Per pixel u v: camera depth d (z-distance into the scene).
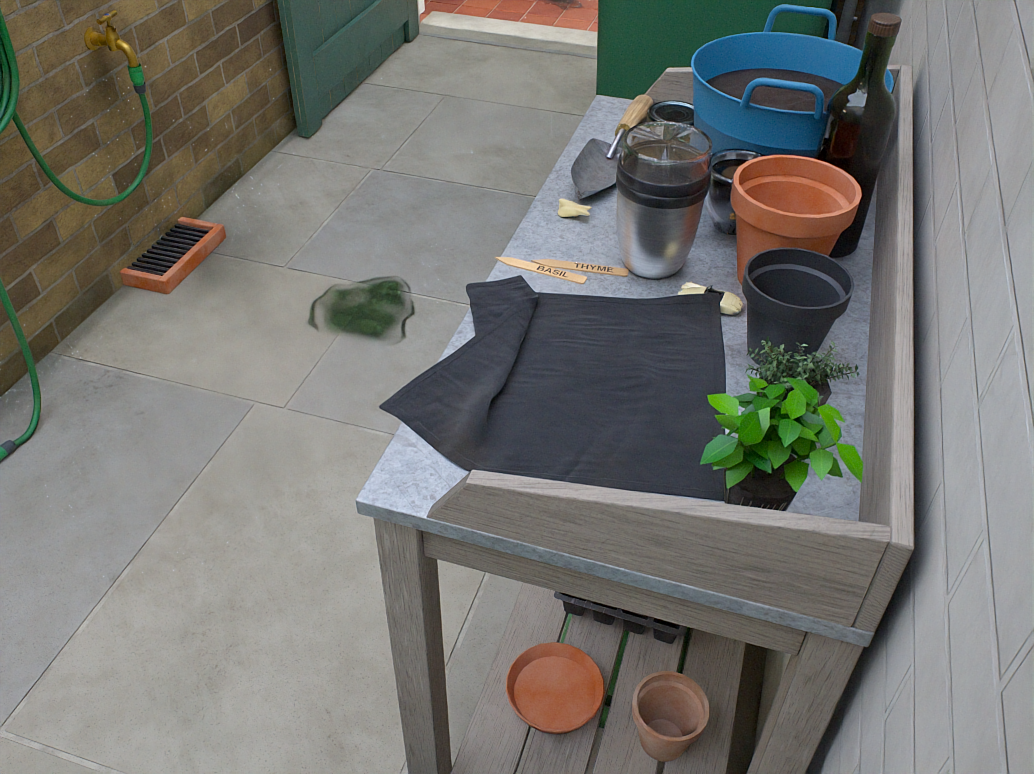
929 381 0.816
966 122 0.908
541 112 3.359
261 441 2.093
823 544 0.705
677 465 0.888
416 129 3.256
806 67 1.332
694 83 1.236
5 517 1.919
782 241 1.021
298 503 1.956
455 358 1.002
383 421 2.145
